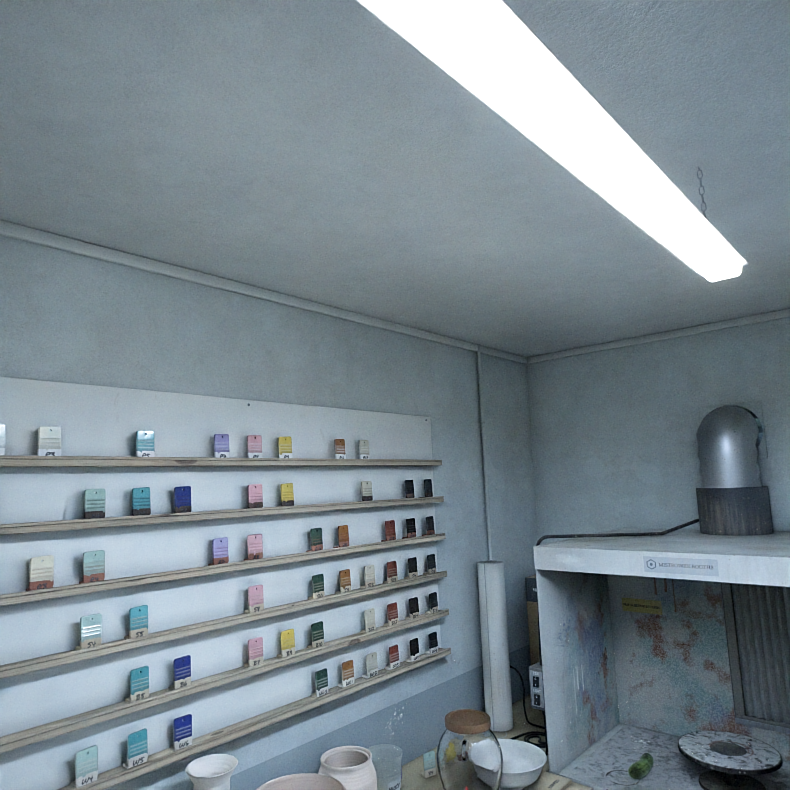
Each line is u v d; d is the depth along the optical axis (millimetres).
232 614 1598
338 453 1902
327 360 1985
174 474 1524
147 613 1398
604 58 870
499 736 2212
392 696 2021
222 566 1536
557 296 1996
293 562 1766
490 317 2221
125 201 1239
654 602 2290
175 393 1552
